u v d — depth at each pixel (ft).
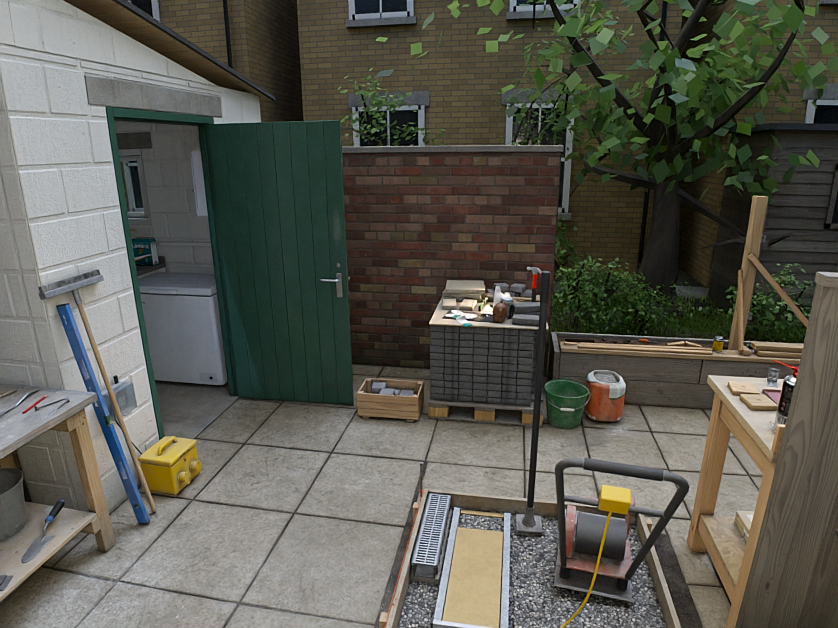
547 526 8.493
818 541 5.443
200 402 13.160
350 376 12.726
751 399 6.598
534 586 7.294
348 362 12.624
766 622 5.841
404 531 8.646
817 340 4.890
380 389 12.531
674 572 7.665
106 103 8.525
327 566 7.872
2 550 7.015
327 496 9.523
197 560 7.977
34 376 7.983
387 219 14.099
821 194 16.575
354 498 9.473
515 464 10.464
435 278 14.347
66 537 7.308
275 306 12.473
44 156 7.411
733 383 7.068
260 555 8.095
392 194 13.898
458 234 13.895
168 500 9.379
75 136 7.946
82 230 8.194
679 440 11.225
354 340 15.321
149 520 8.750
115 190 8.864
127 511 9.071
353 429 11.849
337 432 11.727
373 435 11.594
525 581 7.386
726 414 7.106
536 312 11.795
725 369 12.185
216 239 12.362
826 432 5.117
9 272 7.517
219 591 7.398
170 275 14.528
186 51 10.491
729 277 19.615
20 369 7.997
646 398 12.723
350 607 7.144
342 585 7.517
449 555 7.770
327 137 11.158
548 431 11.681
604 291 16.357
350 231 14.394
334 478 10.059
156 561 7.928
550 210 13.287
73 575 7.616
